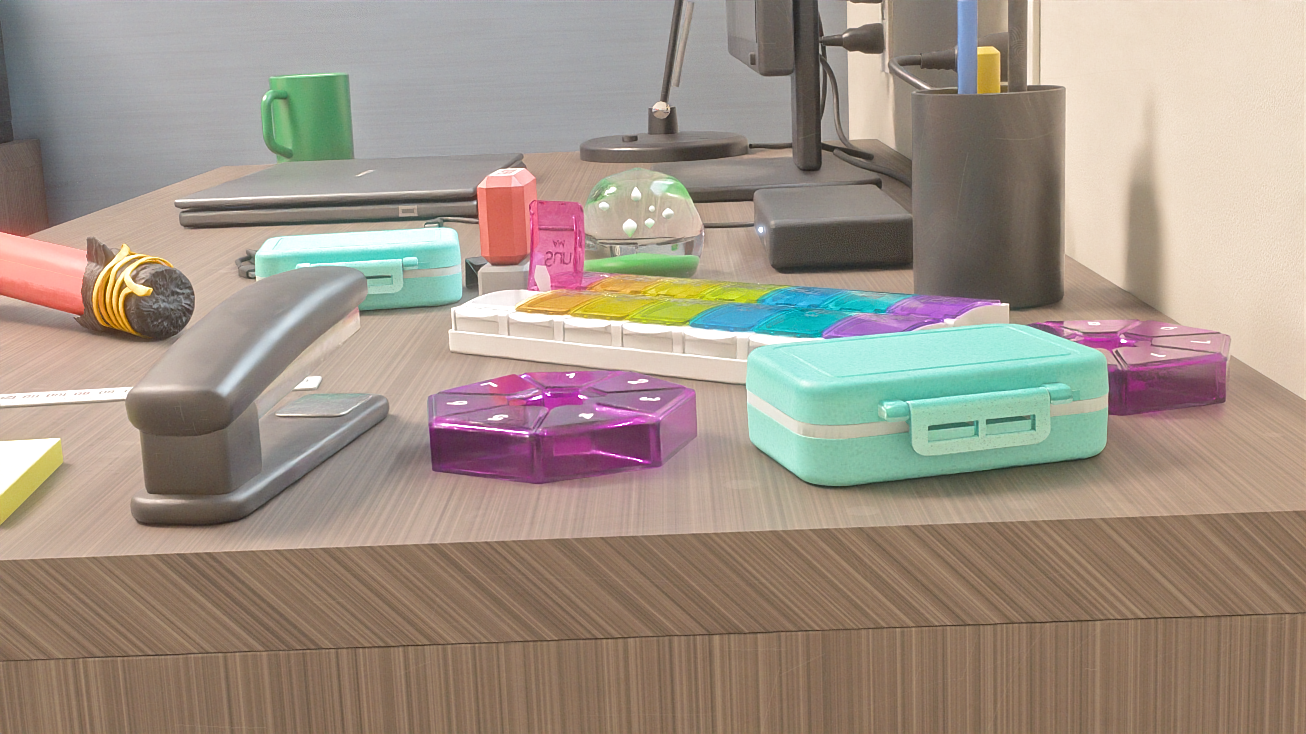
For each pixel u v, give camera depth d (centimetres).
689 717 50.3
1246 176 67.6
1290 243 63.1
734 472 55.4
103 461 60.4
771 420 55.6
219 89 215.3
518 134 216.0
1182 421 59.3
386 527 51.0
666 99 174.5
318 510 53.1
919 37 152.8
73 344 83.5
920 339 58.4
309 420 61.7
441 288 89.5
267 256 88.4
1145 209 82.2
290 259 88.3
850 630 49.7
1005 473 53.9
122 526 52.3
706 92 214.7
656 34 213.4
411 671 50.1
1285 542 49.0
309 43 214.1
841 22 212.8
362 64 214.5
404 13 213.2
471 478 56.0
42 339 85.2
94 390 71.8
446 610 49.7
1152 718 50.1
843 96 214.6
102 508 54.4
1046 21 101.8
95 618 49.9
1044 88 84.6
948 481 53.3
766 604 49.5
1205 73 72.2
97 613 49.8
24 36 214.3
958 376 53.2
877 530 49.1
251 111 215.8
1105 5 88.1
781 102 214.9
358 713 50.3
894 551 49.2
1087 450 54.7
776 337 67.1
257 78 215.0
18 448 58.9
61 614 49.8
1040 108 80.2
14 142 211.6
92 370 76.8
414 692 50.2
